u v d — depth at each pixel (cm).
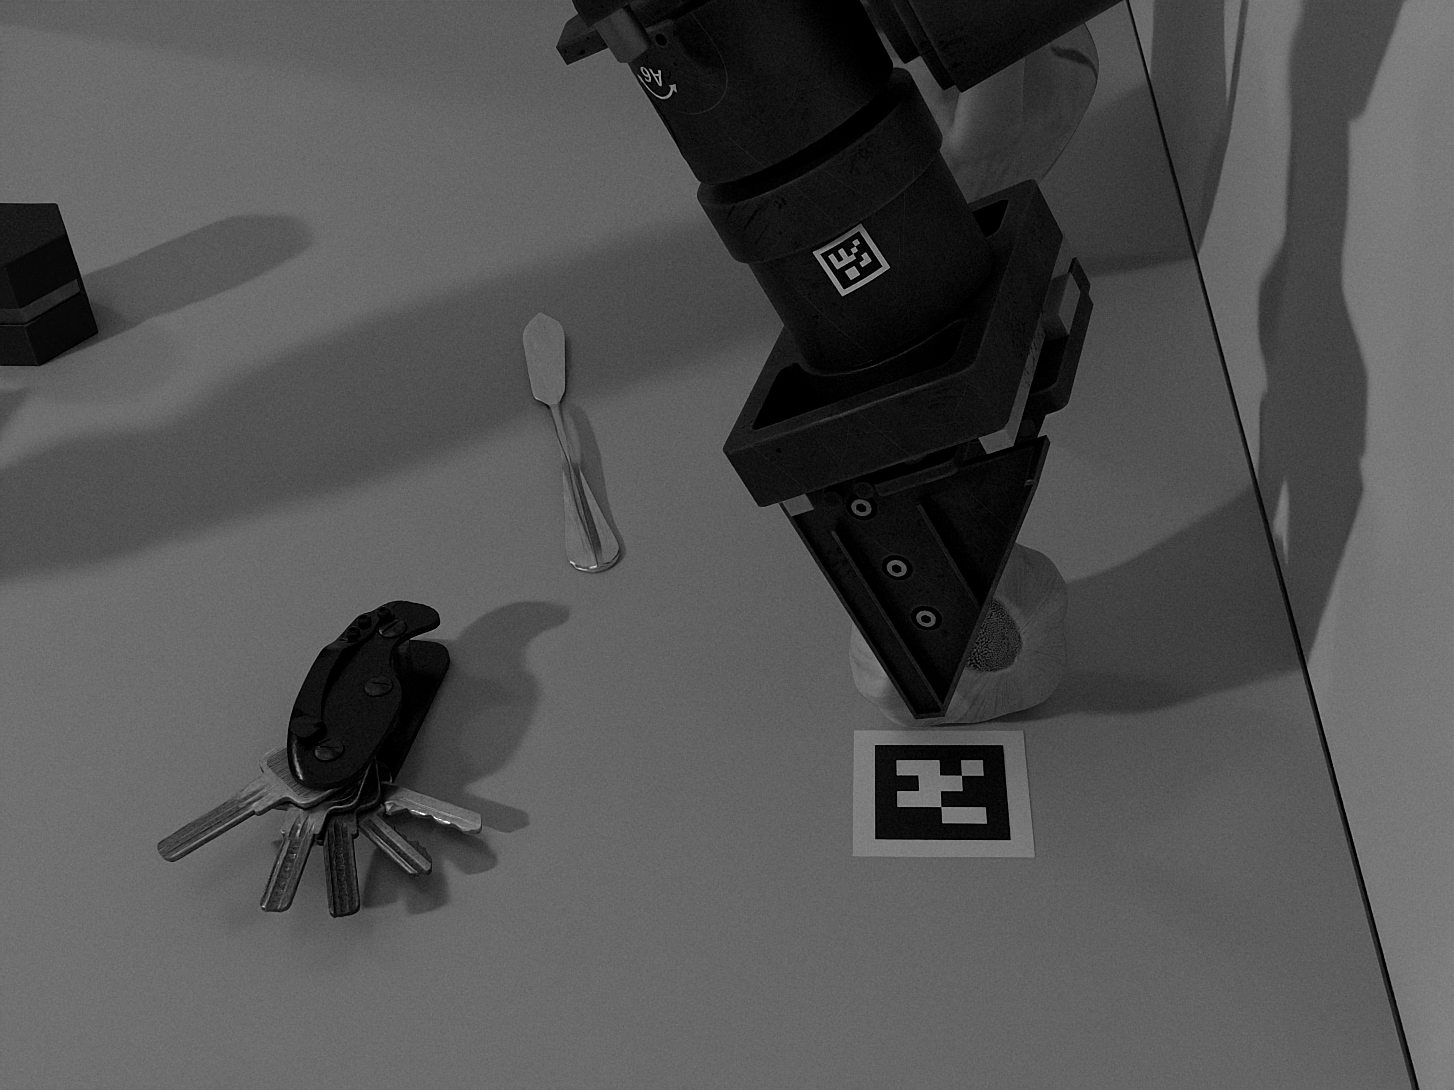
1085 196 81.1
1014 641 53.0
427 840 52.8
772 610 60.0
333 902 49.6
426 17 101.9
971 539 47.7
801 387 48.9
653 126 89.2
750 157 43.4
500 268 79.0
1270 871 50.1
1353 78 50.4
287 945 50.0
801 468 45.7
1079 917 49.2
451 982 48.7
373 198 84.9
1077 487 64.3
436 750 55.7
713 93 42.6
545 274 78.3
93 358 75.0
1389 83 46.8
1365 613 49.3
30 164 89.9
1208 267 73.5
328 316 76.6
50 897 51.9
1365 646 49.3
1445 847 42.2
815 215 43.6
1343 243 51.6
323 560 63.5
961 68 42.4
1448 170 41.8
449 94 93.6
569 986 48.3
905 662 50.9
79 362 74.8
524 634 59.7
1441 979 42.5
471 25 100.6
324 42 99.9
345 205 84.5
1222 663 56.7
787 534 63.1
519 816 53.3
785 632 59.1
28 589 63.1
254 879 52.0
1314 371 55.1
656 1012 47.5
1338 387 52.2
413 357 73.6
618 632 59.5
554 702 57.1
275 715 57.3
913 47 43.3
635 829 52.6
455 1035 47.3
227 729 57.0
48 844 53.5
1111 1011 46.7
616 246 79.9
